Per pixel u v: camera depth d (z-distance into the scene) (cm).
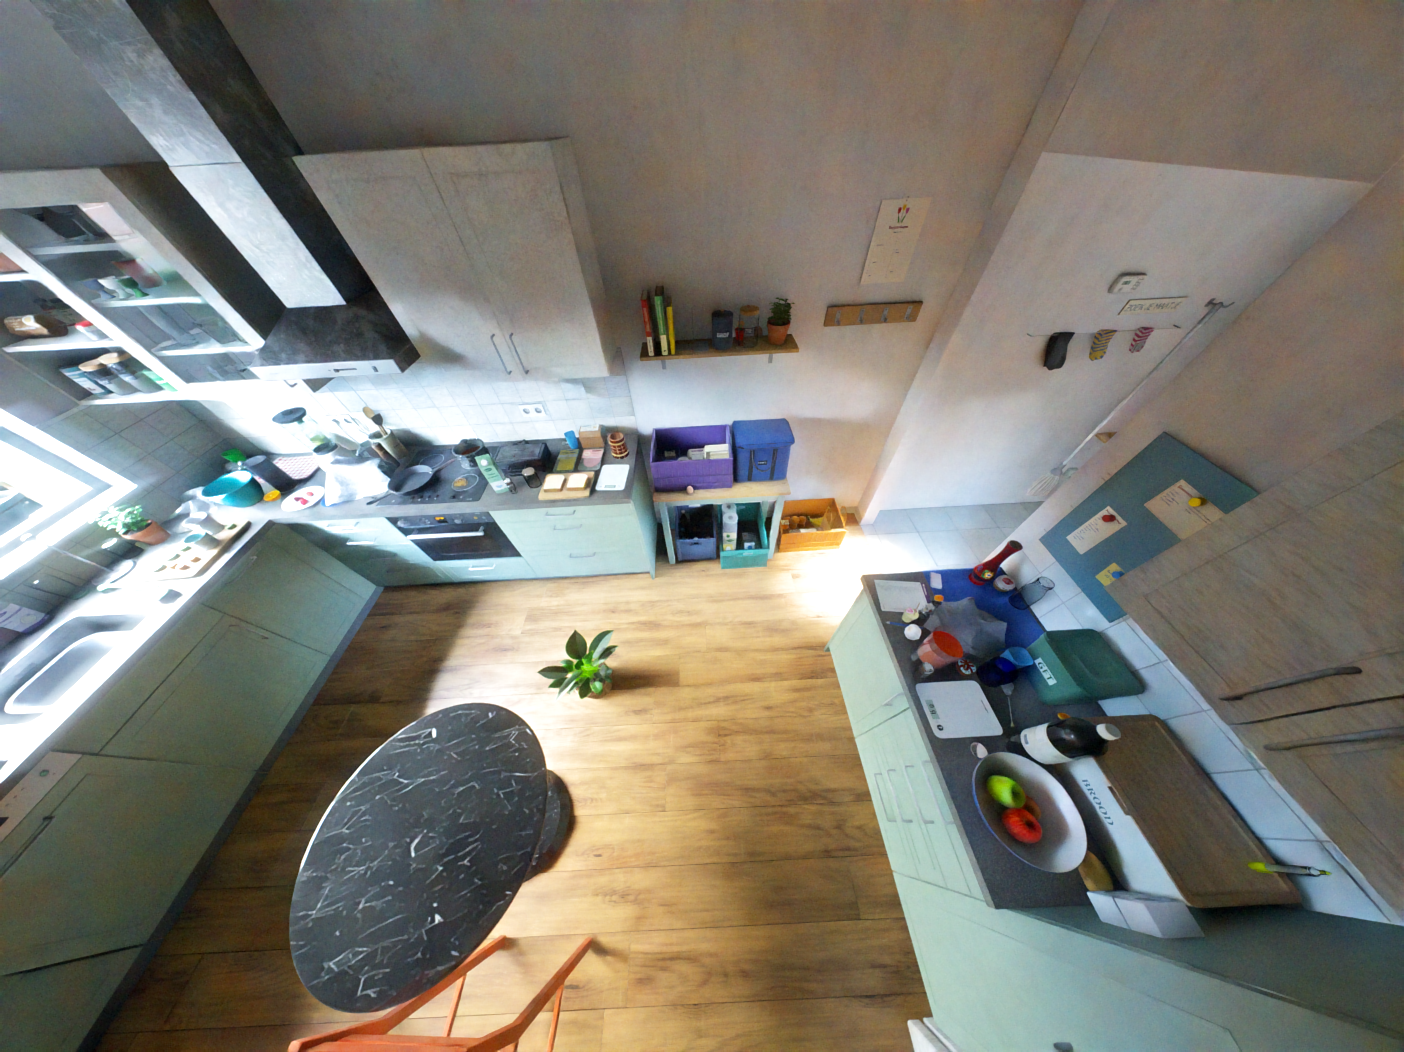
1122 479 106.4
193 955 149.2
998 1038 94.9
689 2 108.3
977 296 161.3
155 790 148.5
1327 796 55.5
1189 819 85.7
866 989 136.7
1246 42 79.6
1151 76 95.8
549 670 188.5
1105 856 93.1
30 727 125.0
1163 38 93.1
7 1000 115.6
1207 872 79.8
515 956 145.6
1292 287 75.3
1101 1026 68.3
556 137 128.5
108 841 136.4
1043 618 134.6
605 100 122.3
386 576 243.9
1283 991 47.5
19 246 121.8
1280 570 58.8
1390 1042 38.4
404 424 215.9
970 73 121.0
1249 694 62.9
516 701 210.1
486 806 119.1
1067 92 116.8
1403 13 62.3
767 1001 135.8
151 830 146.8
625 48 114.2
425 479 204.1
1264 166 78.1
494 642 234.7
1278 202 151.1
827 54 116.7
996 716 115.7
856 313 176.6
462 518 201.3
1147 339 194.5
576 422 219.6
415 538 204.2
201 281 131.1
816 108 125.6
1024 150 132.5
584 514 202.9
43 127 122.0
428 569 239.4
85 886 130.9
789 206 145.7
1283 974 51.8
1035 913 85.0
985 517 288.3
